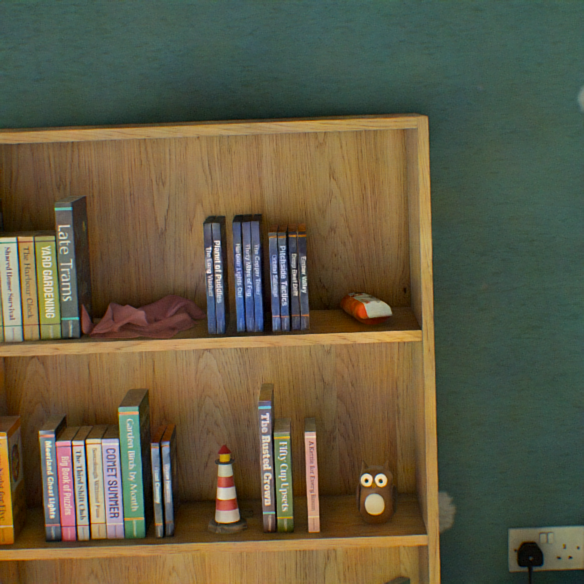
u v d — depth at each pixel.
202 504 2.720
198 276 2.693
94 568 2.770
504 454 2.766
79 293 2.489
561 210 2.702
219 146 2.661
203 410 2.728
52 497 2.516
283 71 2.671
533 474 2.771
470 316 2.730
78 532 2.523
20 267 2.463
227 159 2.664
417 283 2.513
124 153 2.663
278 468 2.511
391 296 2.696
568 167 2.691
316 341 2.439
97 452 2.513
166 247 2.686
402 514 2.606
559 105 2.676
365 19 2.657
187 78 2.674
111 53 2.668
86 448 2.528
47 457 2.506
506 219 2.705
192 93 2.677
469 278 2.721
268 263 2.689
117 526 2.525
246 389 2.722
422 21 2.657
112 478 2.513
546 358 2.740
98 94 2.679
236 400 2.725
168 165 2.666
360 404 2.724
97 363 2.717
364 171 2.665
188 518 2.634
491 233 2.709
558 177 2.694
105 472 2.512
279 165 2.665
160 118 2.684
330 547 2.487
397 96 2.676
